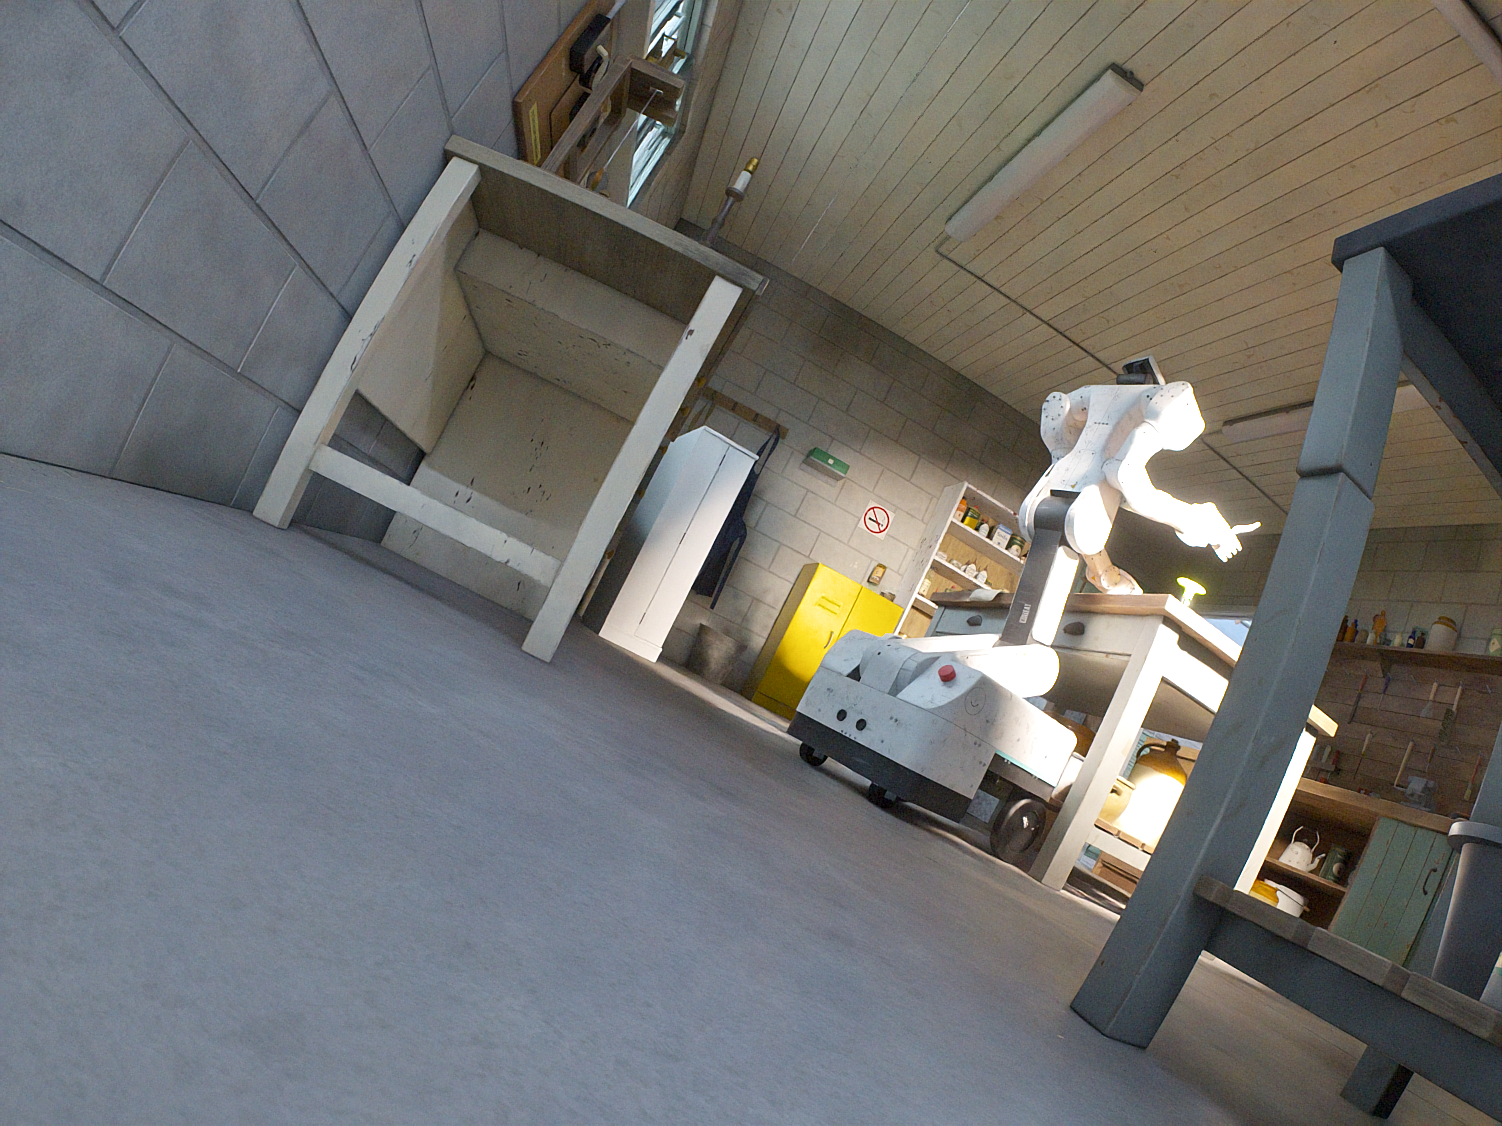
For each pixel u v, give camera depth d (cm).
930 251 411.6
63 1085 12.2
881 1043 38.4
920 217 384.4
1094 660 216.5
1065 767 201.3
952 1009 49.7
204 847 24.9
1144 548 570.5
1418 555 356.7
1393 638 359.1
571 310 168.1
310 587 90.9
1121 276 341.5
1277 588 62.1
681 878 52.2
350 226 115.7
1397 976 38.5
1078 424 233.9
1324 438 60.8
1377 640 363.1
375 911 27.7
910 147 331.3
